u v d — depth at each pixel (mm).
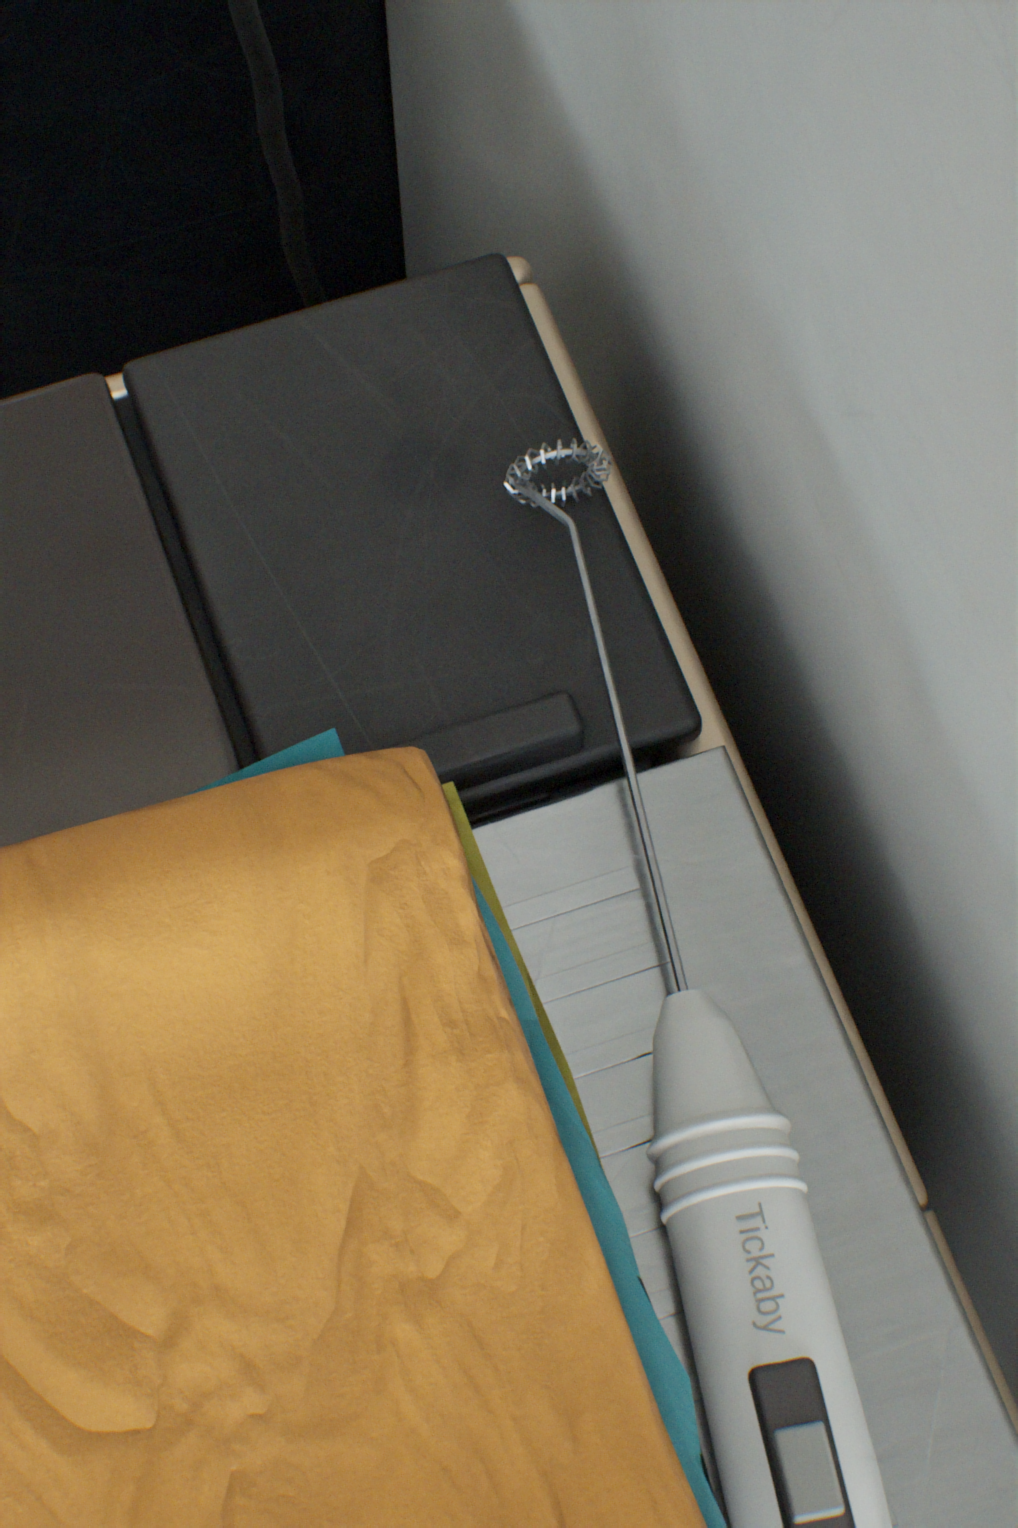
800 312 553
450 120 827
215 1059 515
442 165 860
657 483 718
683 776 614
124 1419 492
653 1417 493
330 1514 484
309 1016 516
